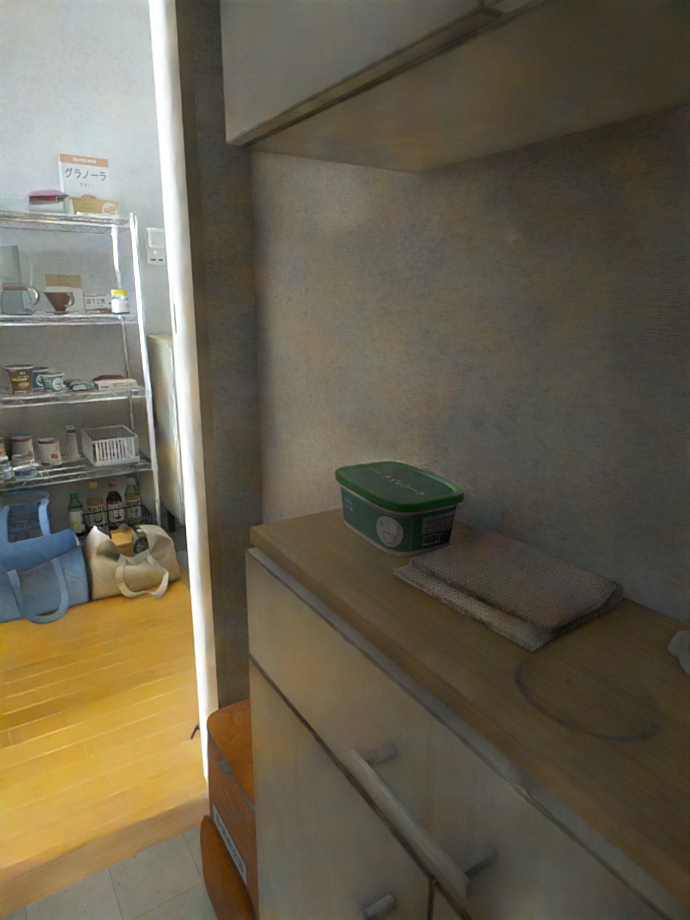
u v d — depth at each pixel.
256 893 0.965
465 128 0.500
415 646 0.457
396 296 0.766
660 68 0.366
